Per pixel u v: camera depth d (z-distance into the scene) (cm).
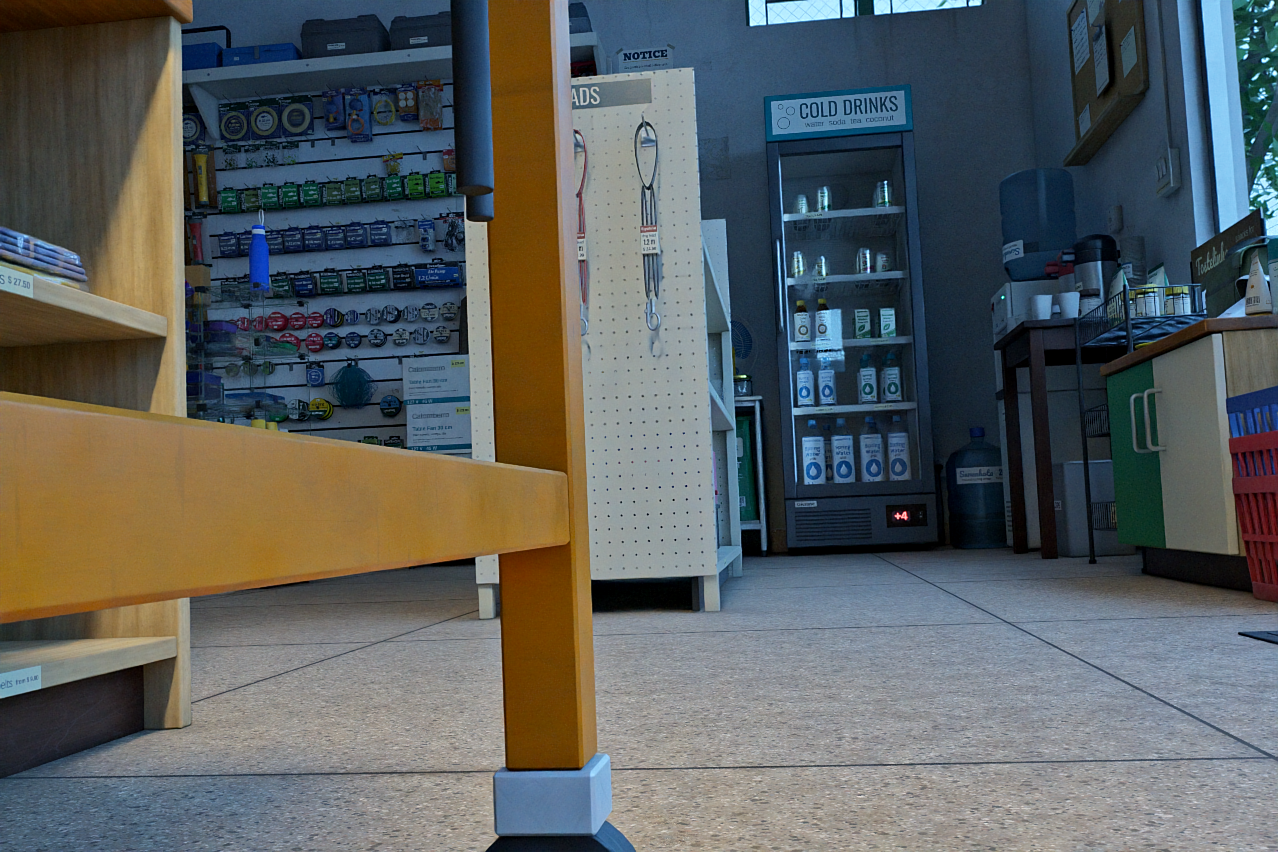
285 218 578.1
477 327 232.6
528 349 46.2
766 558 466.0
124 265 118.1
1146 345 268.4
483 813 76.2
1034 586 254.0
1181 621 172.0
